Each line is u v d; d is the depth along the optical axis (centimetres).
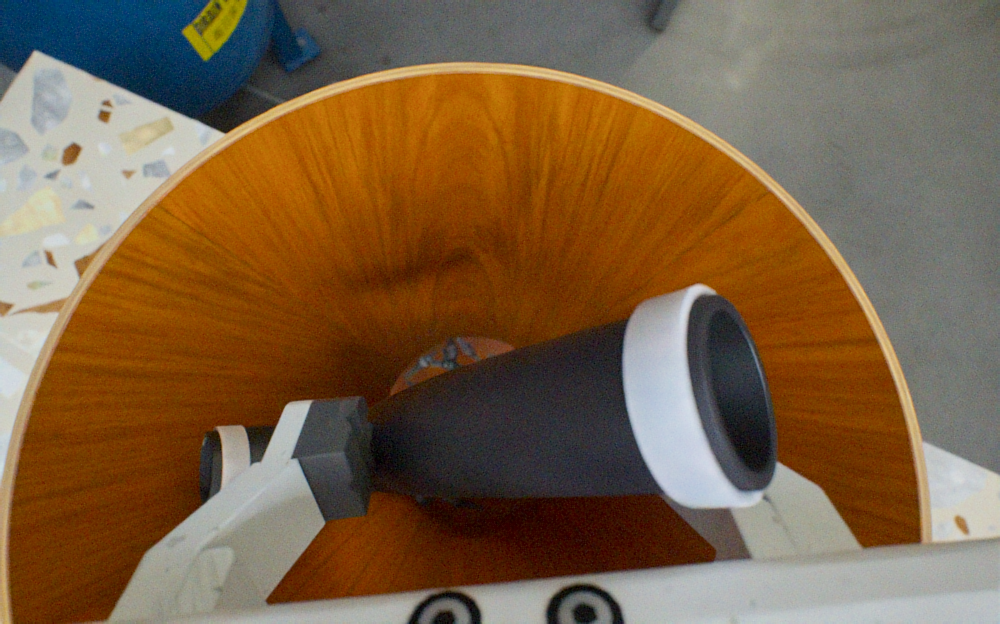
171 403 19.4
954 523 52.3
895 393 15.2
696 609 5.5
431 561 38.0
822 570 5.8
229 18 92.6
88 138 54.5
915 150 143.7
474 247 29.6
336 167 19.1
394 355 44.7
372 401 45.3
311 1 142.1
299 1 141.9
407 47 141.3
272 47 136.9
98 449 16.3
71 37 77.3
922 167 143.0
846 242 138.2
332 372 34.1
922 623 5.2
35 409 14.0
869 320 15.5
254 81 137.4
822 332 17.3
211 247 18.0
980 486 53.1
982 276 138.5
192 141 55.0
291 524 9.1
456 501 47.7
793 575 5.7
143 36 82.2
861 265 137.3
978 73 148.8
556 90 16.7
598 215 23.0
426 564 37.2
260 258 20.6
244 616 6.0
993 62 149.6
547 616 5.6
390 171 20.7
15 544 13.5
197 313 19.2
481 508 48.5
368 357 39.3
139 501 17.9
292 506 9.1
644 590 5.7
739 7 148.5
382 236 25.6
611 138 18.1
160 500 19.0
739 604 5.5
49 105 54.9
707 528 8.9
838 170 141.6
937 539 52.0
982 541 5.9
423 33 142.2
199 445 21.4
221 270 19.2
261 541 8.6
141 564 7.4
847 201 140.2
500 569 37.4
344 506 9.8
